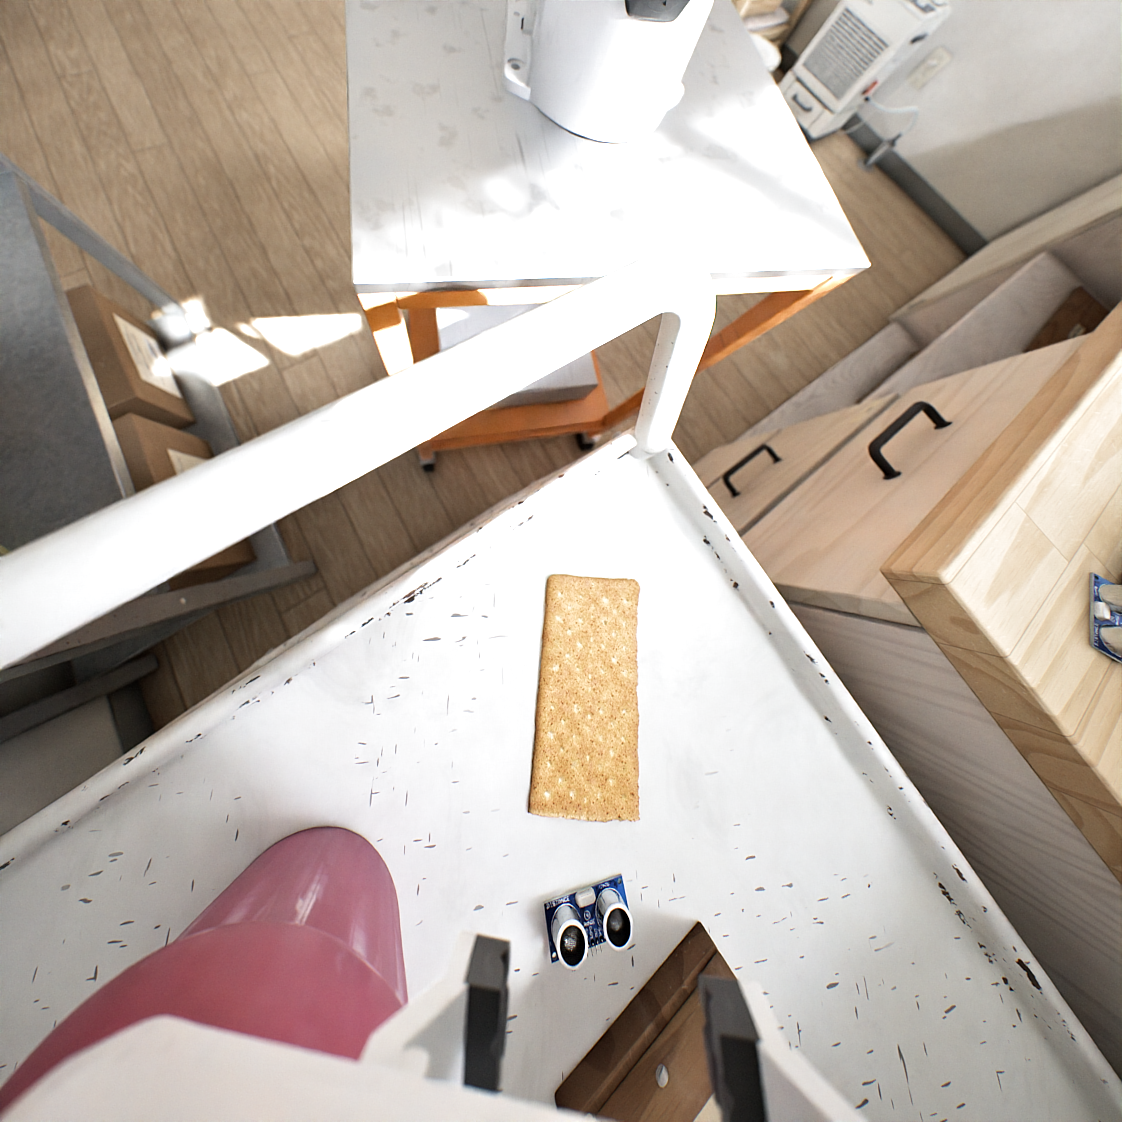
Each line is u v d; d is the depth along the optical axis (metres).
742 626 0.270
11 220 0.539
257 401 1.008
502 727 0.228
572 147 0.347
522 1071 0.184
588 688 0.238
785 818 0.236
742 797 0.236
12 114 1.167
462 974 0.096
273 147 1.287
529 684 0.237
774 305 0.438
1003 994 0.225
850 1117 0.073
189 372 0.871
